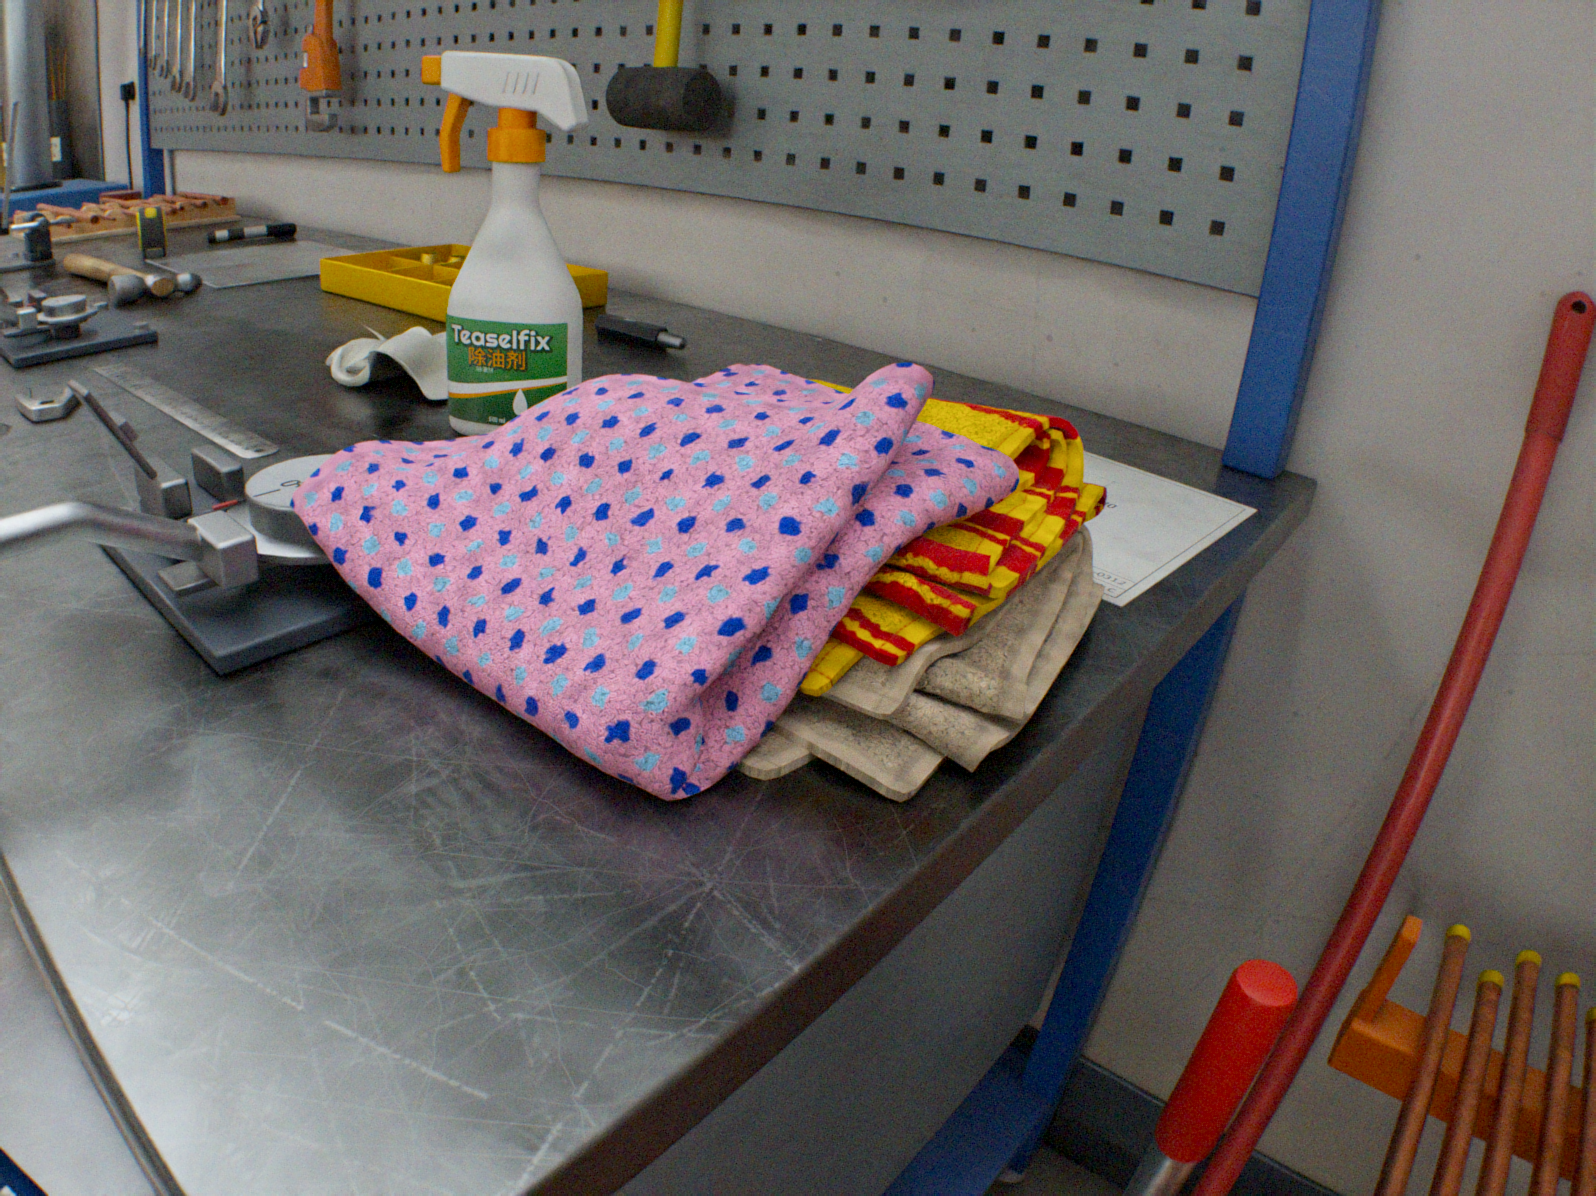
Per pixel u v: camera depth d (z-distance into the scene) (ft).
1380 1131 2.553
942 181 2.693
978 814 1.016
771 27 2.888
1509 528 1.796
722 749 1.016
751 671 1.041
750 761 1.045
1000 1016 2.518
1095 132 2.205
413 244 4.463
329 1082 0.653
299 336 2.662
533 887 0.866
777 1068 1.448
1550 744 2.030
